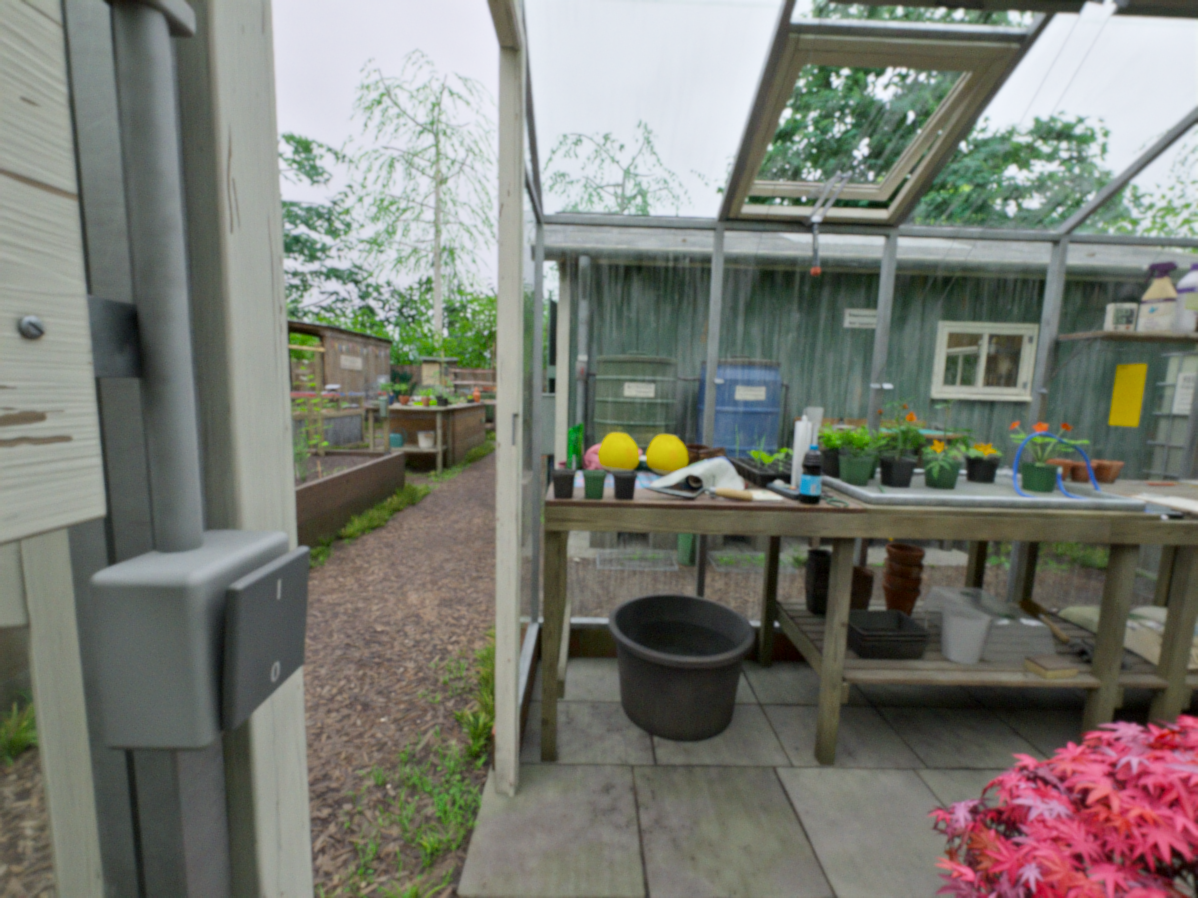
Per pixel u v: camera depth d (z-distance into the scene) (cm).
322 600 256.8
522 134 118.5
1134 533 143.0
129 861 24.2
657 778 145.6
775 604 202.7
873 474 182.7
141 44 19.1
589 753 154.8
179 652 19.4
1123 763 83.7
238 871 28.0
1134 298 398.9
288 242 1735.1
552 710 148.8
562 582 199.9
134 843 24.0
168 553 21.4
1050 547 386.1
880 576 312.8
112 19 19.8
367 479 399.6
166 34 19.9
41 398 15.9
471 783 142.0
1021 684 151.3
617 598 269.2
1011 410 407.8
